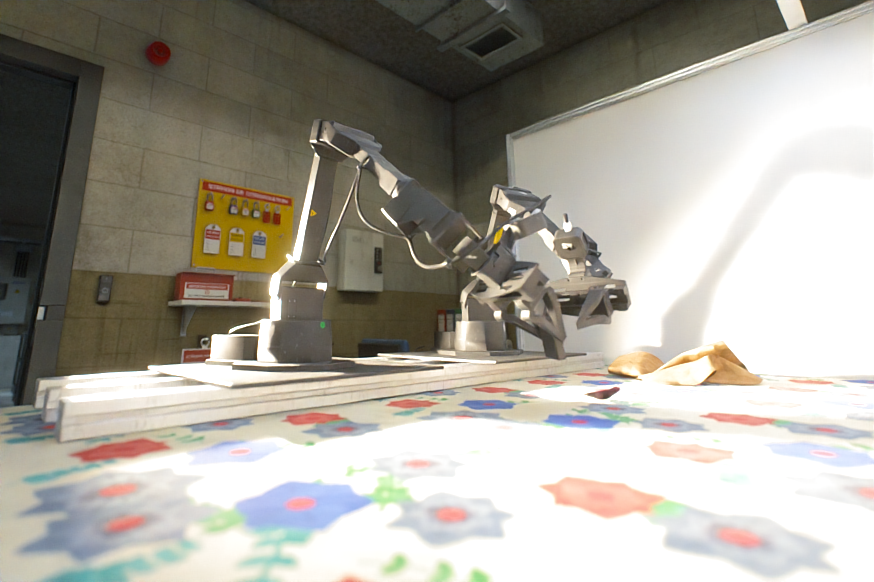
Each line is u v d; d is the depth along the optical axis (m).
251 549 0.240
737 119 1.199
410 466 0.381
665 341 1.246
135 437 0.487
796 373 1.039
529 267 0.567
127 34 2.206
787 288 1.073
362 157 0.734
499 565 0.223
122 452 0.429
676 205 1.277
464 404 0.682
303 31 2.943
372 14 2.808
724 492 0.318
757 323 1.105
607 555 0.232
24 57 1.903
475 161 3.632
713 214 1.207
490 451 0.425
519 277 0.575
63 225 1.900
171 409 0.540
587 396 0.711
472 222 3.559
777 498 0.306
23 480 0.351
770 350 1.079
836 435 0.479
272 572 0.217
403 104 3.488
